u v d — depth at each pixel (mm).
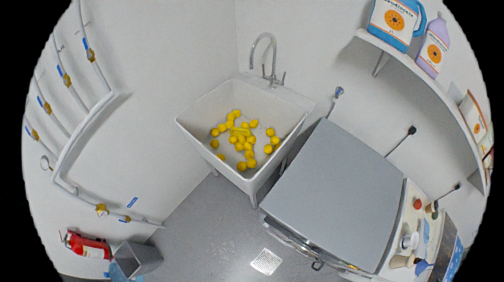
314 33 508
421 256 214
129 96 478
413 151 492
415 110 385
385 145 629
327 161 597
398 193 487
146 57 444
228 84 926
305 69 689
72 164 285
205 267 966
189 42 573
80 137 308
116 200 613
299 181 552
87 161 374
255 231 1172
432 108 299
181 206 1272
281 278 923
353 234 422
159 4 309
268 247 1091
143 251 780
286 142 662
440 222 305
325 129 692
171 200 1144
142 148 681
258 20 609
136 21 289
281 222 481
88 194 402
